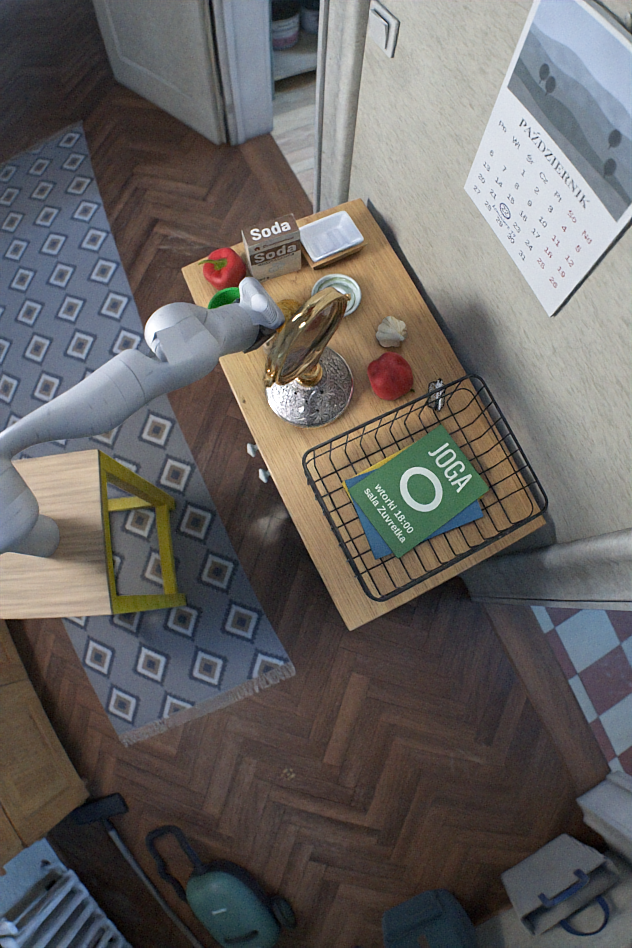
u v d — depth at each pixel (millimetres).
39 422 537
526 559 1214
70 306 1964
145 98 2259
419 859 1644
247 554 1846
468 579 1828
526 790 1746
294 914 1532
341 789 1688
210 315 742
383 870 1620
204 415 1936
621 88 435
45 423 543
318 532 1003
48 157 2121
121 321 1974
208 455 1906
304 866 1594
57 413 553
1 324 1912
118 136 2187
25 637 1666
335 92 1023
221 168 2187
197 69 1783
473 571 1667
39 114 2189
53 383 1888
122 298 1996
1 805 986
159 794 1600
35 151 2126
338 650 1806
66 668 1665
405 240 1127
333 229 1123
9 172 2083
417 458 1040
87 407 575
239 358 1060
